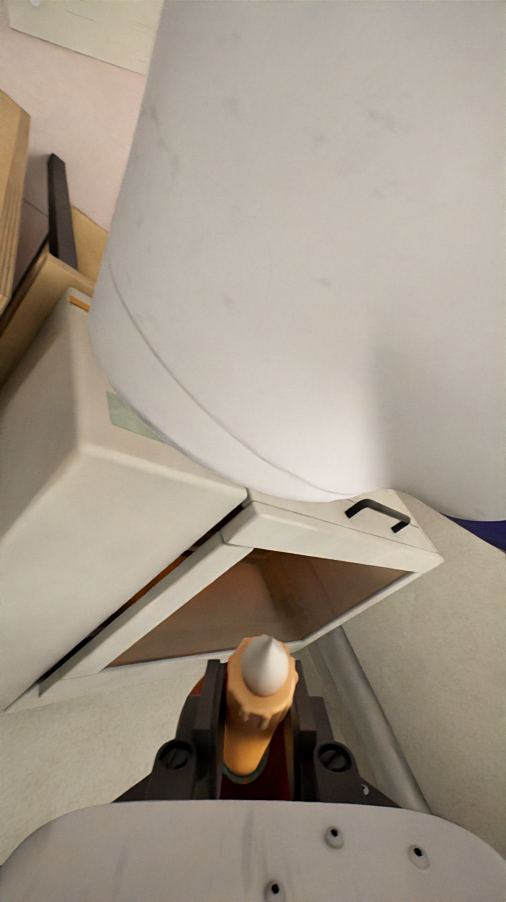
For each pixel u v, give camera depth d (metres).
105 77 0.857
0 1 0.747
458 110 0.069
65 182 0.813
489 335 0.084
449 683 1.096
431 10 0.064
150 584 0.871
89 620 0.497
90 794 0.693
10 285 0.335
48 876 0.069
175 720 0.882
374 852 0.071
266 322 0.095
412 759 1.102
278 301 0.092
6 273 0.344
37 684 0.598
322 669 1.343
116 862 0.070
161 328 0.108
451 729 1.065
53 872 0.069
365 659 1.260
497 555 1.112
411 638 1.191
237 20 0.077
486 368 0.088
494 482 0.109
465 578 1.146
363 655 1.268
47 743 0.695
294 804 0.080
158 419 0.120
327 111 0.073
